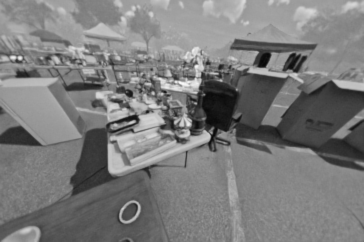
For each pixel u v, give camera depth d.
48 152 1.503
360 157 1.957
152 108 1.214
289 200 1.229
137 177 0.555
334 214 1.147
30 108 1.316
